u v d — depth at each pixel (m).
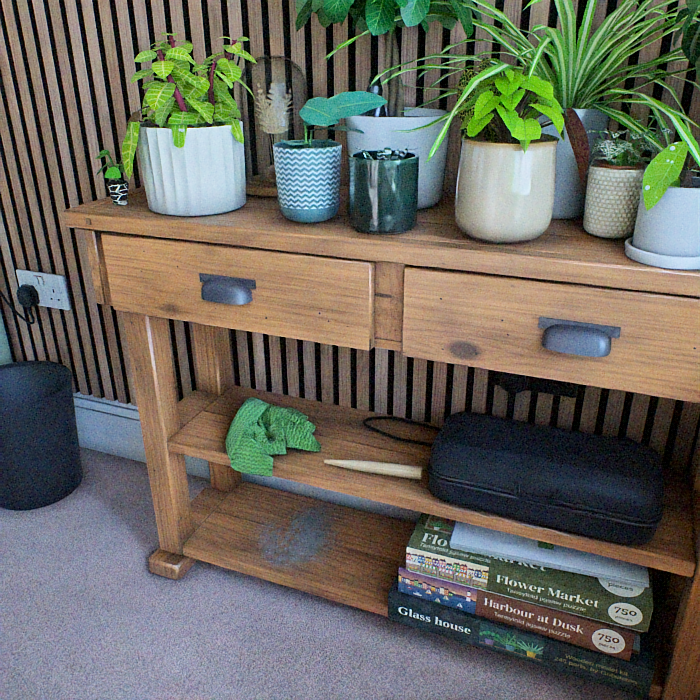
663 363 0.789
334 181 0.929
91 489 1.632
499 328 0.849
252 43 1.177
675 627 1.028
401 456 1.189
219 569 1.380
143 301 1.056
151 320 1.151
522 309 0.828
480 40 1.004
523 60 0.954
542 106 0.784
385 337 0.939
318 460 1.180
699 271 0.740
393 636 1.221
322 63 1.145
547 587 1.018
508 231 0.819
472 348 0.874
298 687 1.126
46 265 1.580
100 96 1.338
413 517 1.469
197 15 1.195
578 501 0.961
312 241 0.898
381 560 1.307
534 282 0.810
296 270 0.928
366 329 0.923
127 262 1.037
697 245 0.740
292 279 0.936
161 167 0.966
